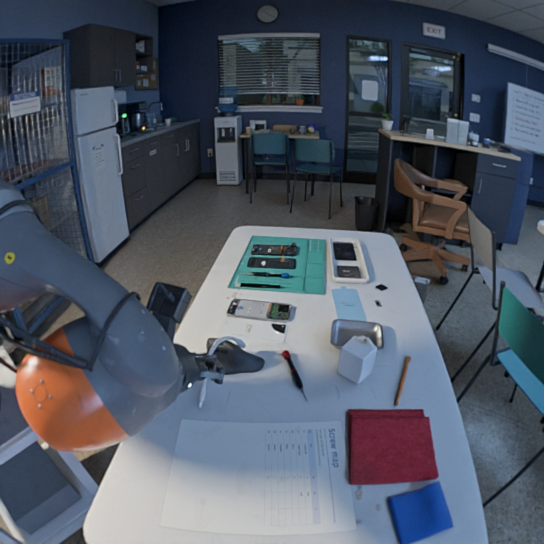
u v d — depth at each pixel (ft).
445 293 7.516
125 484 1.462
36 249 0.902
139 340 0.945
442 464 1.521
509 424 4.084
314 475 1.563
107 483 1.448
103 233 8.645
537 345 2.405
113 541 1.147
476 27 11.152
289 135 12.950
